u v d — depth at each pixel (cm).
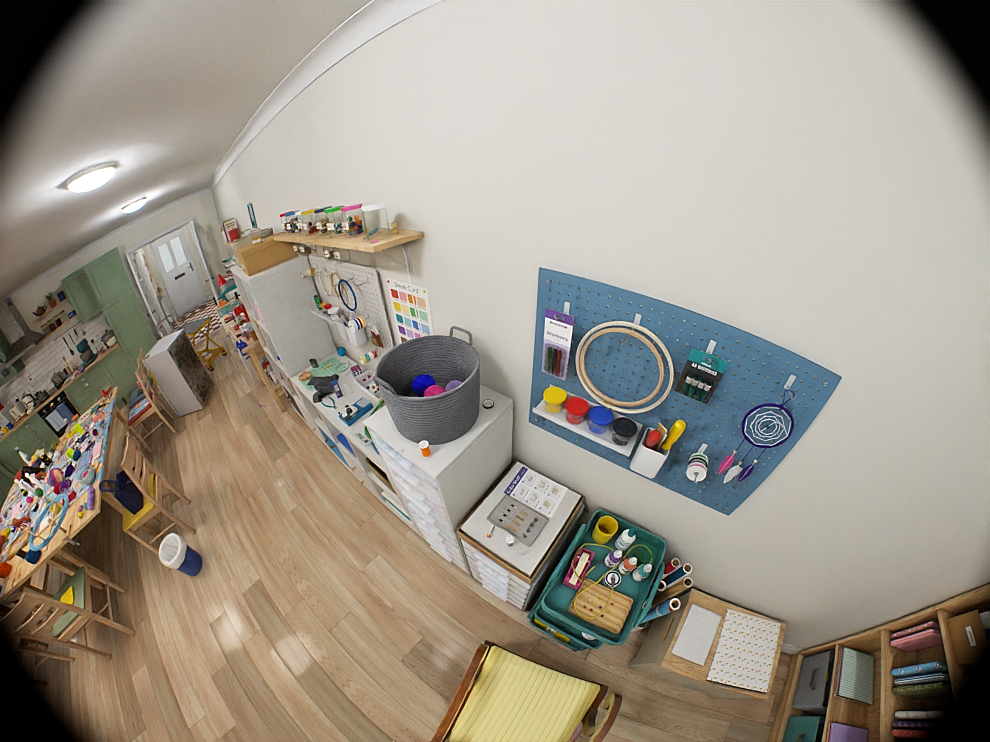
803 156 27.1
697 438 69.2
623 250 60.4
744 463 62.9
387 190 91.6
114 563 93.8
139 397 197.6
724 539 81.3
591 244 64.1
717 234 46.2
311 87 80.9
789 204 33.8
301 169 116.4
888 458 33.8
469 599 140.8
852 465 42.4
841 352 37.9
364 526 173.1
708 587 98.5
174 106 47.3
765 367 49.9
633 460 76.9
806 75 17.6
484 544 96.8
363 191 98.9
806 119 22.7
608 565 93.7
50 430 123.1
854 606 47.2
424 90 61.6
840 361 38.7
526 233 72.3
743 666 65.3
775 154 30.6
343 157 94.7
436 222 87.4
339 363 184.0
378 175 90.0
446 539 126.2
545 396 85.0
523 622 130.3
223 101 68.2
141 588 92.0
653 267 58.3
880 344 30.3
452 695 97.9
